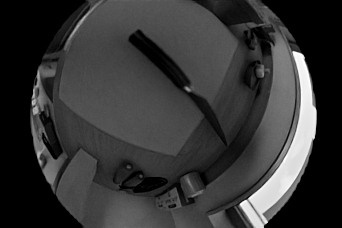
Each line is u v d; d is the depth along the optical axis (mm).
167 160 164
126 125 111
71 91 54
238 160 182
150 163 157
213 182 213
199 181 176
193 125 141
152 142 134
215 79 118
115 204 138
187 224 111
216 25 71
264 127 136
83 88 66
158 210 223
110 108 95
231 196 114
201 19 64
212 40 87
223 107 146
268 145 102
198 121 141
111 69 75
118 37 56
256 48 103
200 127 148
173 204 166
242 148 169
